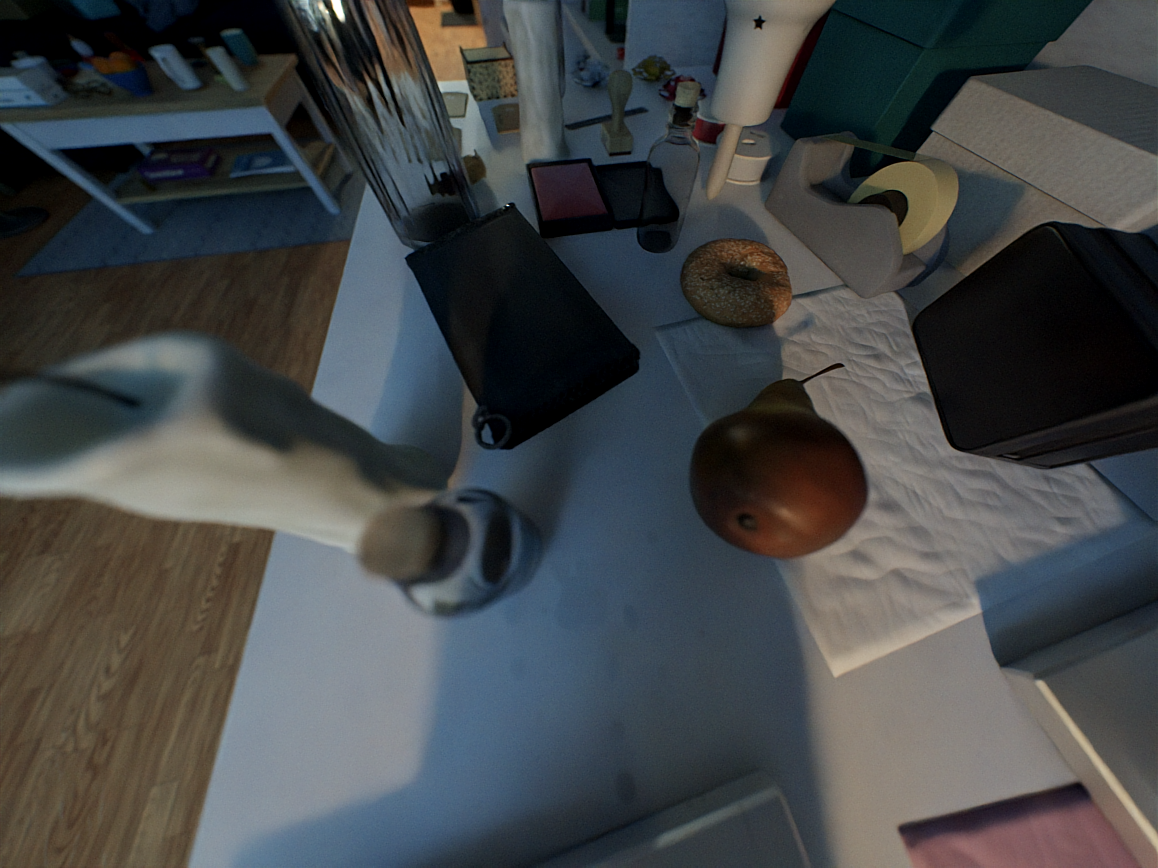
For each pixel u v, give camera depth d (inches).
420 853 4.19
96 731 25.66
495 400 6.63
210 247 56.01
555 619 5.48
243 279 52.31
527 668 5.15
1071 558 6.04
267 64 52.25
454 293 7.92
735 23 7.89
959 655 5.30
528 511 6.37
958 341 7.48
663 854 3.86
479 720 4.84
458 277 8.14
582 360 6.77
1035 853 4.24
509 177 12.80
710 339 8.65
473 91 16.18
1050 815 4.41
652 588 5.73
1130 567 5.98
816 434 4.30
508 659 5.21
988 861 4.20
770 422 4.61
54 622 29.19
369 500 4.64
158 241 56.69
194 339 2.85
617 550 6.03
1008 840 4.30
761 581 5.80
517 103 16.31
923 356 8.32
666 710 4.92
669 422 7.39
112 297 49.94
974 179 9.39
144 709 26.33
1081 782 4.51
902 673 5.17
